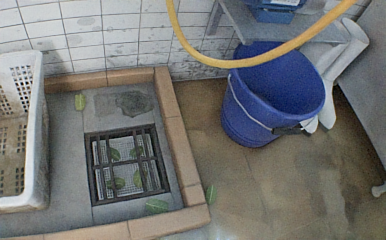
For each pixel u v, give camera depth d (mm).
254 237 666
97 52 669
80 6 527
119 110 728
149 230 533
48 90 688
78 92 727
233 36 776
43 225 513
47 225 516
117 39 653
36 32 539
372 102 774
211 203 692
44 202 490
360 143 955
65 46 611
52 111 673
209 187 715
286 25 570
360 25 767
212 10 661
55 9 508
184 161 642
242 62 511
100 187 642
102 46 656
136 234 521
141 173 645
